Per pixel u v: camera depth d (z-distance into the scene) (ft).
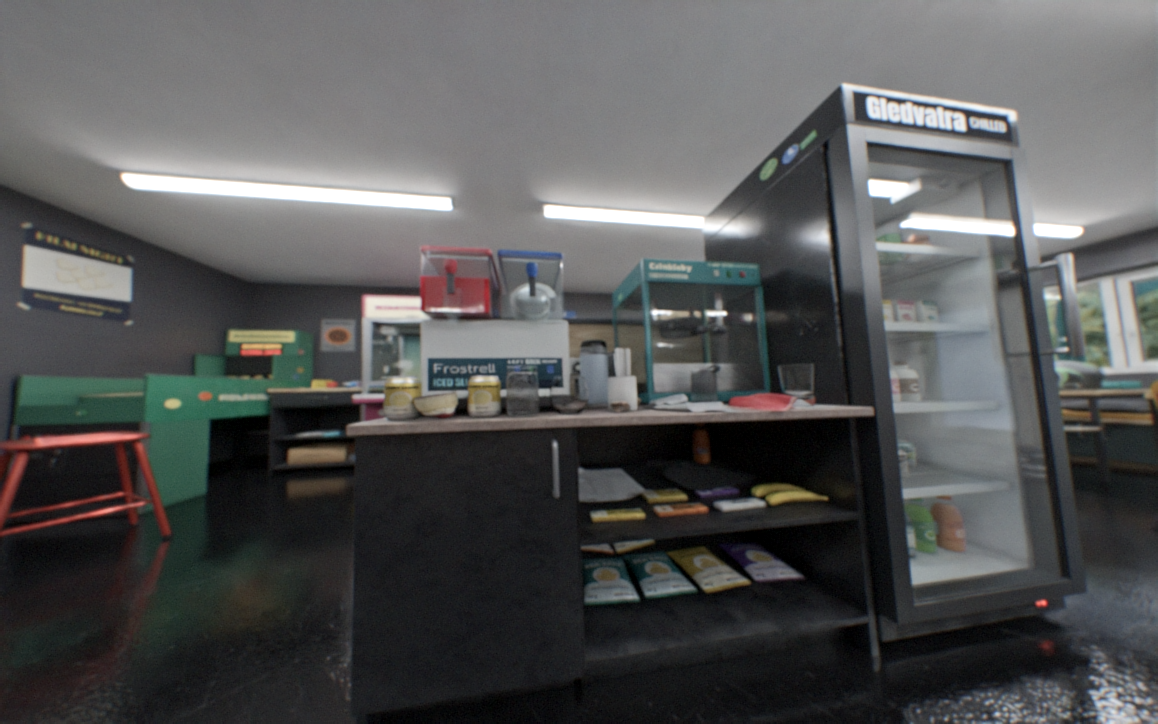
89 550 3.908
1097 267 7.668
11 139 4.055
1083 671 2.029
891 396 2.239
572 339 3.953
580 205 5.748
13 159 4.392
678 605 2.331
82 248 5.749
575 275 9.261
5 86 3.370
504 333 2.633
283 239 6.790
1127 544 3.578
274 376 7.803
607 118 3.912
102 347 5.990
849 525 2.303
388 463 1.720
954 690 1.920
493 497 1.793
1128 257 7.271
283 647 2.346
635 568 2.698
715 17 2.865
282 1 2.688
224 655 2.284
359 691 1.618
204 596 2.963
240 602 2.867
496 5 2.745
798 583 2.563
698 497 2.616
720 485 2.905
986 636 2.323
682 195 5.508
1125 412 6.717
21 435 4.873
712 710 1.829
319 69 3.256
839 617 2.180
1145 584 2.876
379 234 6.656
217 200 5.397
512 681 1.737
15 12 2.729
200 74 3.284
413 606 1.687
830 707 1.833
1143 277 7.372
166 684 2.062
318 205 5.595
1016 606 2.410
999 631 2.367
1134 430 6.565
